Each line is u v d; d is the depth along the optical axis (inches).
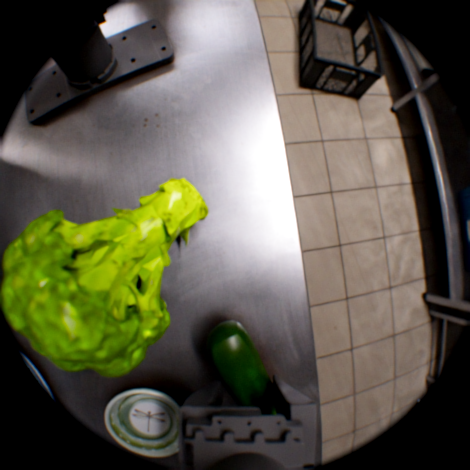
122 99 9.61
